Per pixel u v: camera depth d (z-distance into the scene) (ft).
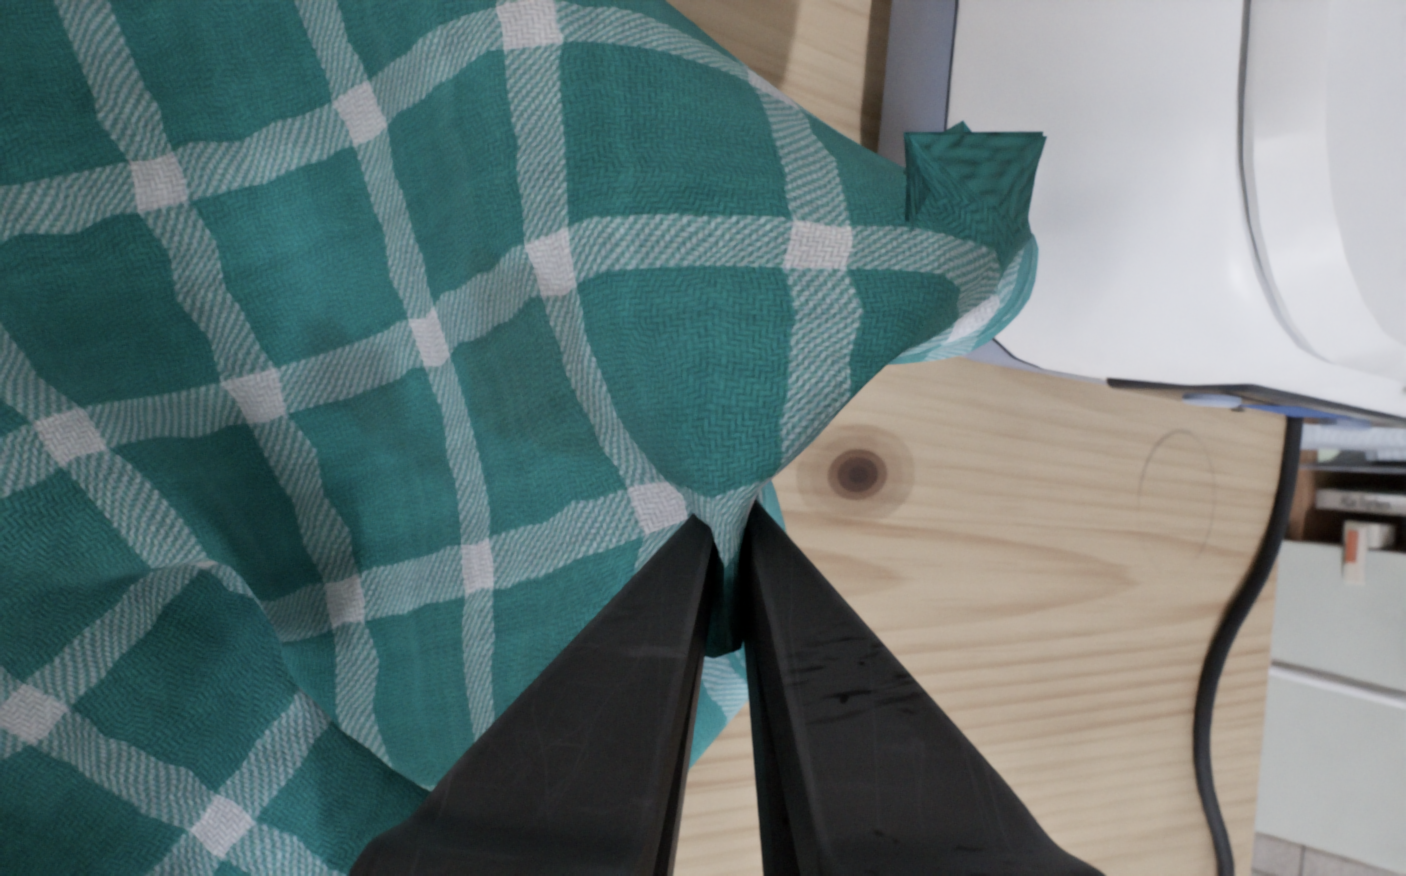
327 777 0.654
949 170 0.509
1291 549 4.882
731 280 0.475
